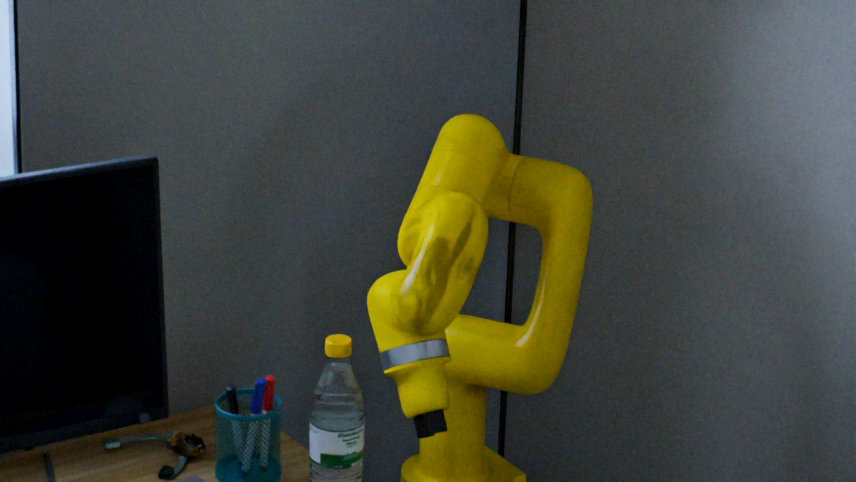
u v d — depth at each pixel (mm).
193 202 2634
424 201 2358
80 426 2377
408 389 2302
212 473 2543
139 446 2605
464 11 2800
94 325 2354
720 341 2648
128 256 2356
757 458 2628
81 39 2467
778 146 2498
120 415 2402
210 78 2593
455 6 2788
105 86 2507
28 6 2412
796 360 2538
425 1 2756
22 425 2337
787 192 2499
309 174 2730
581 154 2814
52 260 2306
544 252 2442
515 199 2454
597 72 2755
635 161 2723
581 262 2454
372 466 2953
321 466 2434
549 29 2822
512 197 2455
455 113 2845
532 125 2892
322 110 2711
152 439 2625
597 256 2825
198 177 2627
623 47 2702
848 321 2452
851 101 2385
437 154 2399
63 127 2489
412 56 2771
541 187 2441
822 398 2512
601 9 2725
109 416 2394
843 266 2443
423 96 2803
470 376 2469
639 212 2735
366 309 2858
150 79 2541
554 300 2428
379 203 2814
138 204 2346
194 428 2659
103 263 2341
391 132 2789
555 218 2431
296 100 2681
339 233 2789
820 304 2486
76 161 2514
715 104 2577
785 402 2567
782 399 2571
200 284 2680
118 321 2370
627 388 2822
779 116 2487
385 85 2759
